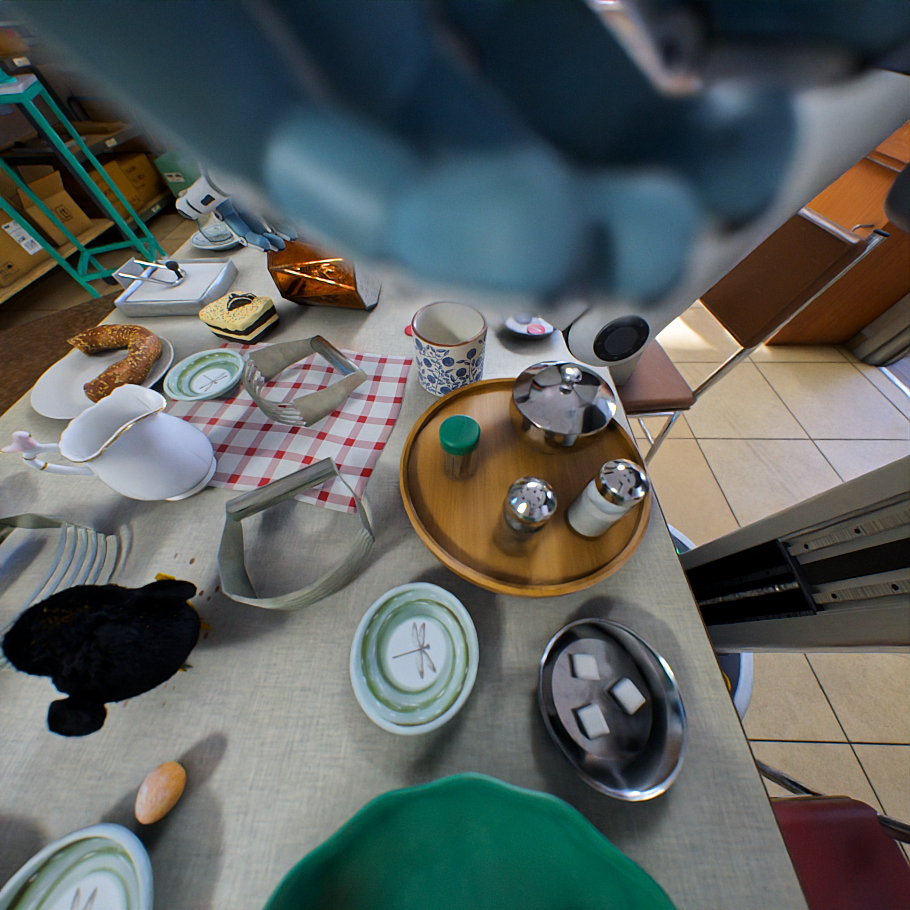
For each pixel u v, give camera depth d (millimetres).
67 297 1909
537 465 317
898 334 1371
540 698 216
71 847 185
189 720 230
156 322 505
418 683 233
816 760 739
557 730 212
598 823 199
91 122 2160
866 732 765
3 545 305
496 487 304
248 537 305
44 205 1634
